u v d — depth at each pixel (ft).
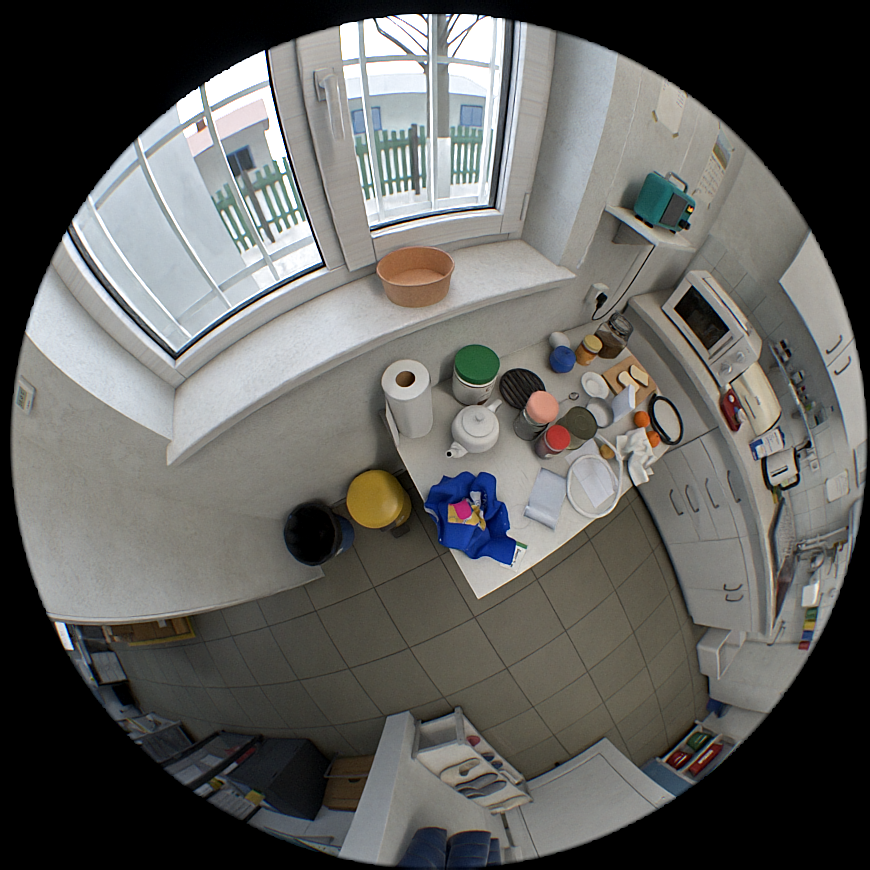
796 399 1.115
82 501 0.498
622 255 1.803
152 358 0.992
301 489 3.094
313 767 1.822
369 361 1.778
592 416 2.139
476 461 2.265
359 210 1.073
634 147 0.574
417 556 4.224
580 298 2.294
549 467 2.242
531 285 1.584
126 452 0.897
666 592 3.706
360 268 1.523
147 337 0.895
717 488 2.428
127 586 0.668
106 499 0.770
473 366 2.022
